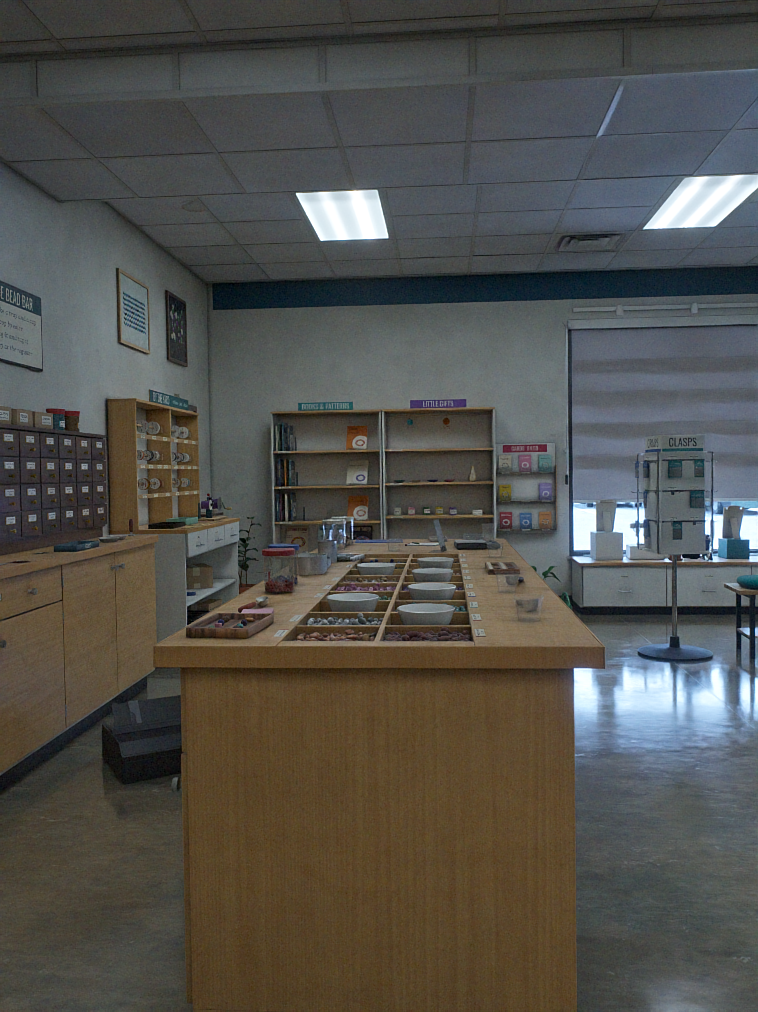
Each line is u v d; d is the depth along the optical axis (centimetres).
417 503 806.7
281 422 814.3
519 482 796.8
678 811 317.0
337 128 402.3
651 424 793.2
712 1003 202.9
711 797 330.1
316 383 811.6
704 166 458.8
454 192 562.3
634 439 794.8
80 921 244.6
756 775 353.0
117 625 453.9
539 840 177.1
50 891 262.6
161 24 347.9
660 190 563.8
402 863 179.5
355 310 806.5
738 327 785.0
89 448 483.9
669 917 242.1
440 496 804.8
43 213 482.3
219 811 182.2
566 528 797.8
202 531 603.1
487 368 798.7
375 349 806.2
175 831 305.7
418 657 173.4
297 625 200.2
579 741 400.7
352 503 800.2
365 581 287.4
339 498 812.3
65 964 223.1
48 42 360.3
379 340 805.7
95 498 491.4
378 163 448.2
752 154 443.1
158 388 673.8
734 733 409.3
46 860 284.0
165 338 692.3
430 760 178.4
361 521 782.7
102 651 433.6
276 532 797.8
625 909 246.9
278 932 182.1
